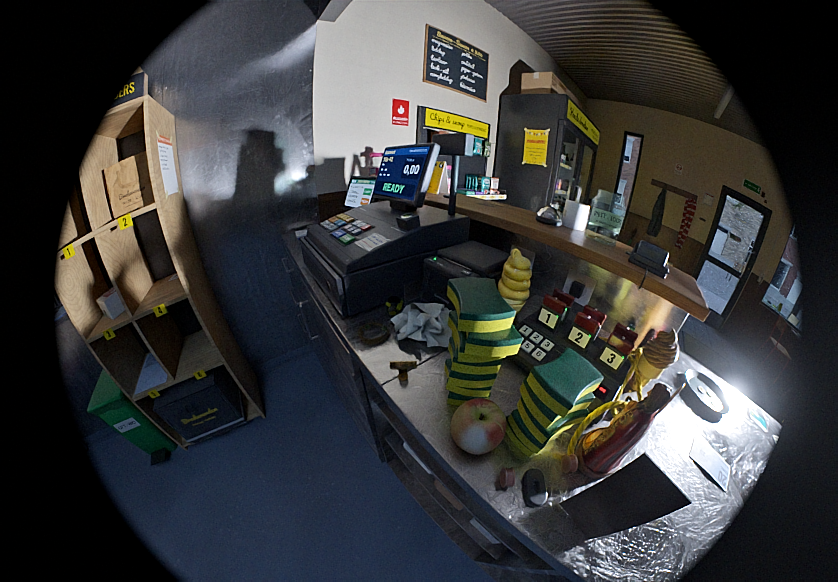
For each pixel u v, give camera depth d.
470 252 0.565
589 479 0.241
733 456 0.166
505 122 1.658
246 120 0.732
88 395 0.432
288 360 1.534
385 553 0.649
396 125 1.254
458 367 0.324
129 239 0.502
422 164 0.577
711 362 1.484
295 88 0.790
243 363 1.180
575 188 1.898
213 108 0.588
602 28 0.815
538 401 0.254
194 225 0.797
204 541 0.441
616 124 2.391
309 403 1.286
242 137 0.766
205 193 0.772
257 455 0.934
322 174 1.146
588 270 0.540
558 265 0.608
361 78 0.955
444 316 0.517
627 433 0.202
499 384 0.406
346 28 0.710
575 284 0.554
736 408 0.251
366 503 0.843
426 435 0.321
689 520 0.125
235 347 1.130
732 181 1.277
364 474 0.968
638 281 0.384
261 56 0.577
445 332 0.525
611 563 0.128
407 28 0.874
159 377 0.671
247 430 1.043
